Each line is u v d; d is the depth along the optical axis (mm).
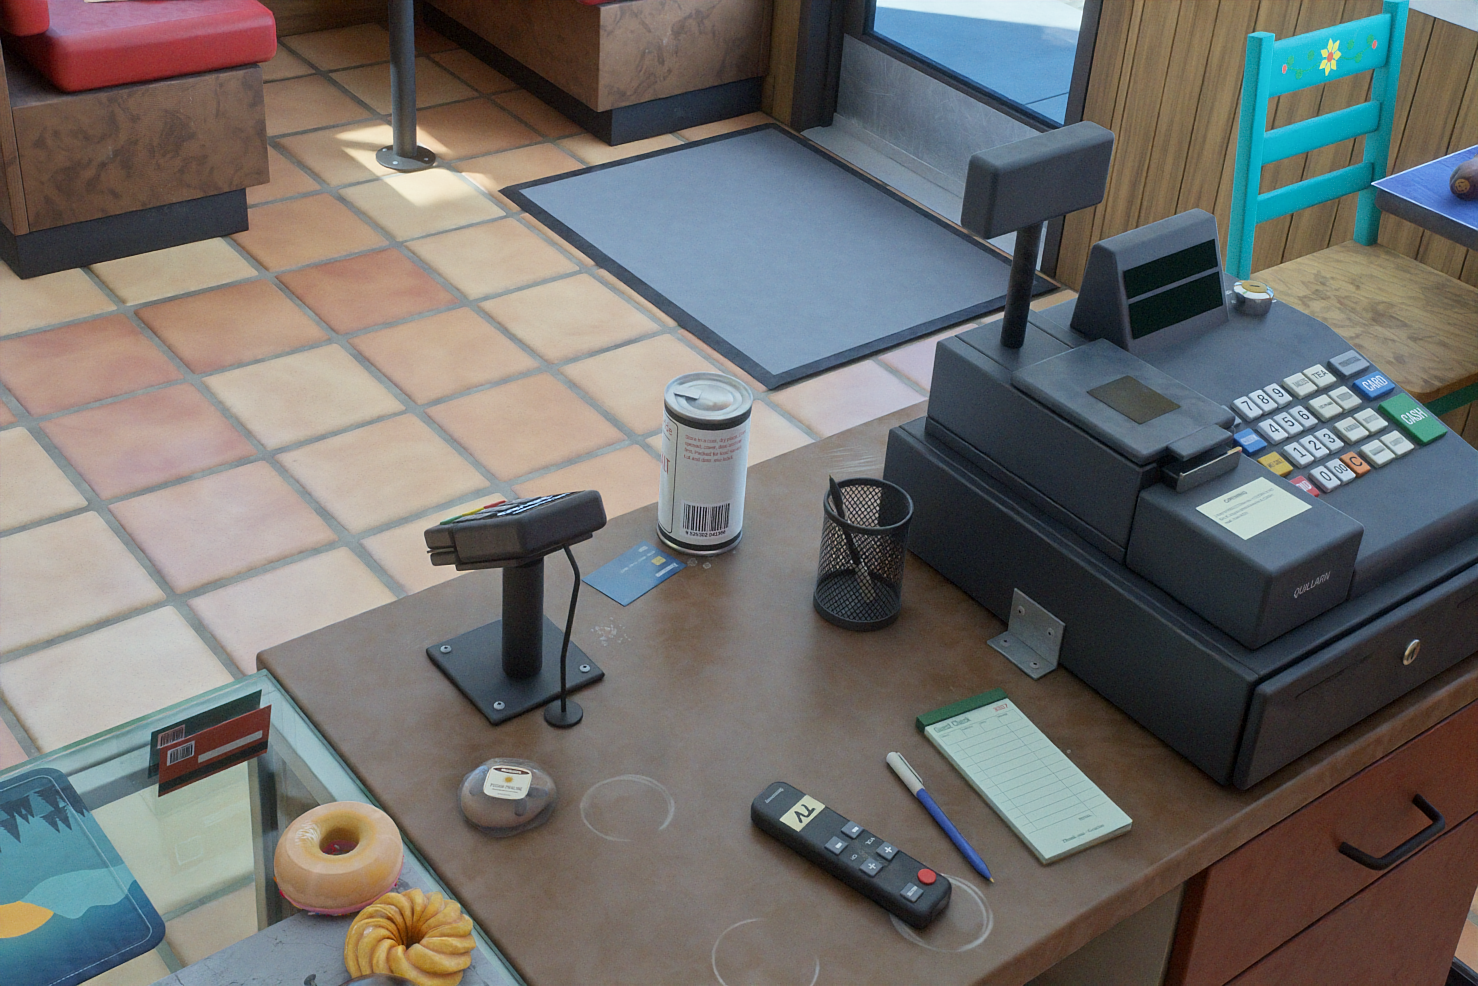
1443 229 2931
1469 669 1663
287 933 1298
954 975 1315
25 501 3352
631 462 3619
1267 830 1530
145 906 1309
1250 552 1455
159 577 3207
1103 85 4170
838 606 1628
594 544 1709
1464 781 1759
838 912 1354
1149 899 1432
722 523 1696
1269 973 1656
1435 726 1661
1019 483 1628
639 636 1602
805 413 3828
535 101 5068
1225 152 3961
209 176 4158
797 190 4719
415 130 4645
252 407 3669
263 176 4241
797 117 5035
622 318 4101
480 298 4130
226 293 4039
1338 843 1631
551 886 1353
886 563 1722
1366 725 1586
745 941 1324
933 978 1311
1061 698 1580
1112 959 1602
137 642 3053
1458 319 3332
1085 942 1392
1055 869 1410
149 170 4065
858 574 1638
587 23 4700
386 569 3272
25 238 3970
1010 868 1407
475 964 1287
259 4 4121
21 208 3923
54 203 3965
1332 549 1480
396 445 3599
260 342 3878
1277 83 3266
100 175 4001
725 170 4784
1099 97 4188
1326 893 1662
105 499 3382
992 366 1635
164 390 3694
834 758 1492
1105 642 1556
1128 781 1500
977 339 1674
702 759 1478
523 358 3918
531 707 1508
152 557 3246
